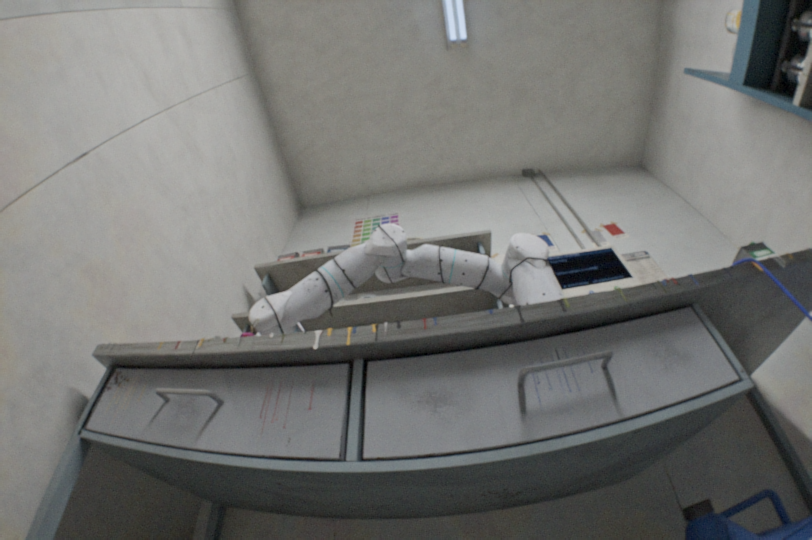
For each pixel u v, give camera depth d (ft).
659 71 5.012
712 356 1.172
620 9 4.387
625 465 1.596
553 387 1.308
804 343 2.470
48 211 1.659
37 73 1.428
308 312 2.633
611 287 3.767
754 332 1.750
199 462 1.284
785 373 2.341
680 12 3.835
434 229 5.830
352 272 2.805
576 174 6.627
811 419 1.852
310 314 2.655
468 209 6.155
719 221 4.394
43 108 1.538
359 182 7.077
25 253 1.458
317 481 1.331
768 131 2.946
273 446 1.304
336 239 6.134
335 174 6.930
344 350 1.584
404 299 3.576
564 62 5.243
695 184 4.877
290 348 1.589
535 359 1.437
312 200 7.340
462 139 6.434
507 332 1.513
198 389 1.598
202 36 3.634
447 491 1.502
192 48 3.438
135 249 2.591
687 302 1.434
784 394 2.186
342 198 7.331
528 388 1.333
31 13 1.242
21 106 1.349
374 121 6.173
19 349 1.330
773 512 1.477
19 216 1.415
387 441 1.268
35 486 1.164
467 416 1.295
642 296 1.415
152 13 2.597
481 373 1.442
